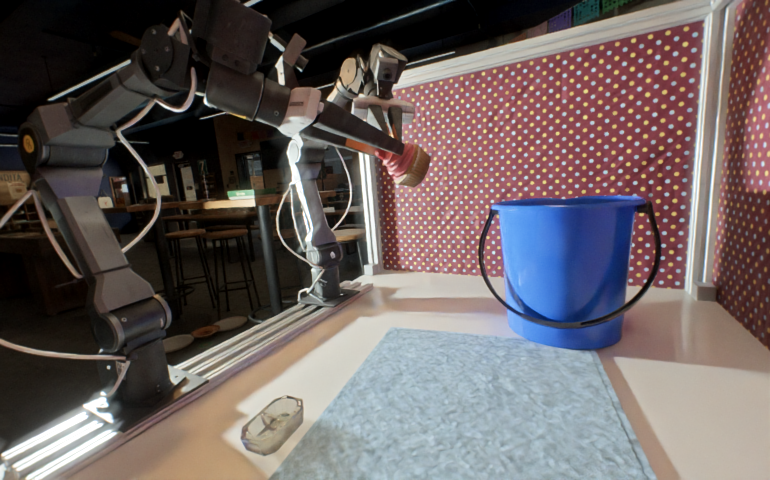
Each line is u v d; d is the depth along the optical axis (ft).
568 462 1.243
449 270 3.795
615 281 1.927
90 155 1.675
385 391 1.749
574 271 1.906
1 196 29.442
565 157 3.048
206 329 8.708
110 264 1.678
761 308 1.945
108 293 1.621
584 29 2.706
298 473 1.288
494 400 1.613
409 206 3.883
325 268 2.936
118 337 1.565
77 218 1.641
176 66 1.204
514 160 3.257
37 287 10.988
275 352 2.292
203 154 31.755
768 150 1.897
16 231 15.406
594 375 1.744
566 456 1.269
